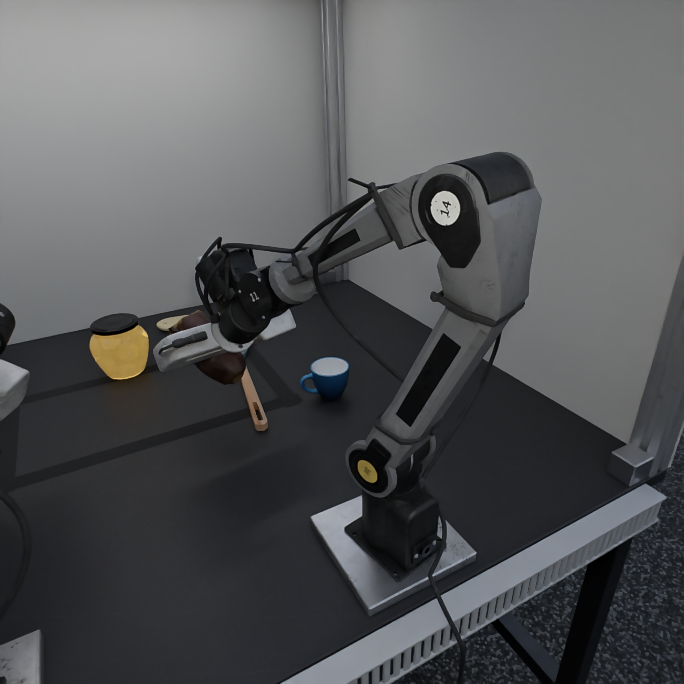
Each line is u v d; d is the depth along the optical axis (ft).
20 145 3.279
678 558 4.828
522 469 2.349
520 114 2.580
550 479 2.285
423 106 3.222
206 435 2.657
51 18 3.107
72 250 3.659
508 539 1.994
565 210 2.480
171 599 1.805
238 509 2.182
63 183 3.472
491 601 1.798
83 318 3.876
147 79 3.467
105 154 3.522
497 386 2.993
